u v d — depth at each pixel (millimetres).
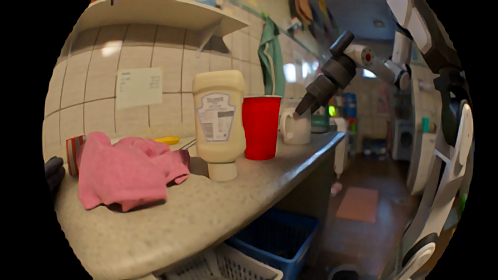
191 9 446
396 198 1389
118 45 363
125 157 127
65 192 82
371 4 1349
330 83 398
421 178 1190
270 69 1036
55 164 78
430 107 1191
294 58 1505
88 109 313
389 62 442
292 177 258
